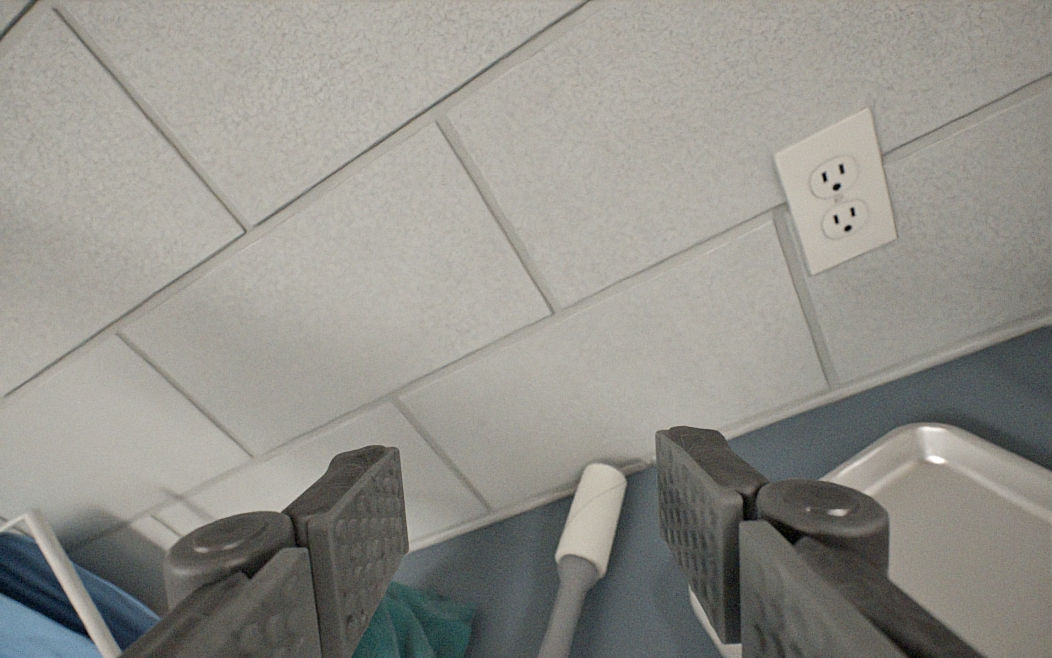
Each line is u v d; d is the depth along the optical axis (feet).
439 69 1.168
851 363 1.512
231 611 0.172
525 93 1.184
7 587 2.050
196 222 1.396
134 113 1.256
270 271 1.461
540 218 1.336
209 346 1.611
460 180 1.297
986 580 1.012
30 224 1.426
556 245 1.372
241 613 0.171
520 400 1.653
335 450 1.817
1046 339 1.361
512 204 1.321
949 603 1.013
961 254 1.324
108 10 1.144
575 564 1.412
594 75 1.157
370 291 1.477
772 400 1.598
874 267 1.355
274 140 1.271
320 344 1.583
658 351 1.528
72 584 1.667
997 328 1.440
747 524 0.207
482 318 1.503
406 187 1.314
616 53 1.132
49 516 2.105
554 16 1.103
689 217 1.313
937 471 1.230
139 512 2.059
